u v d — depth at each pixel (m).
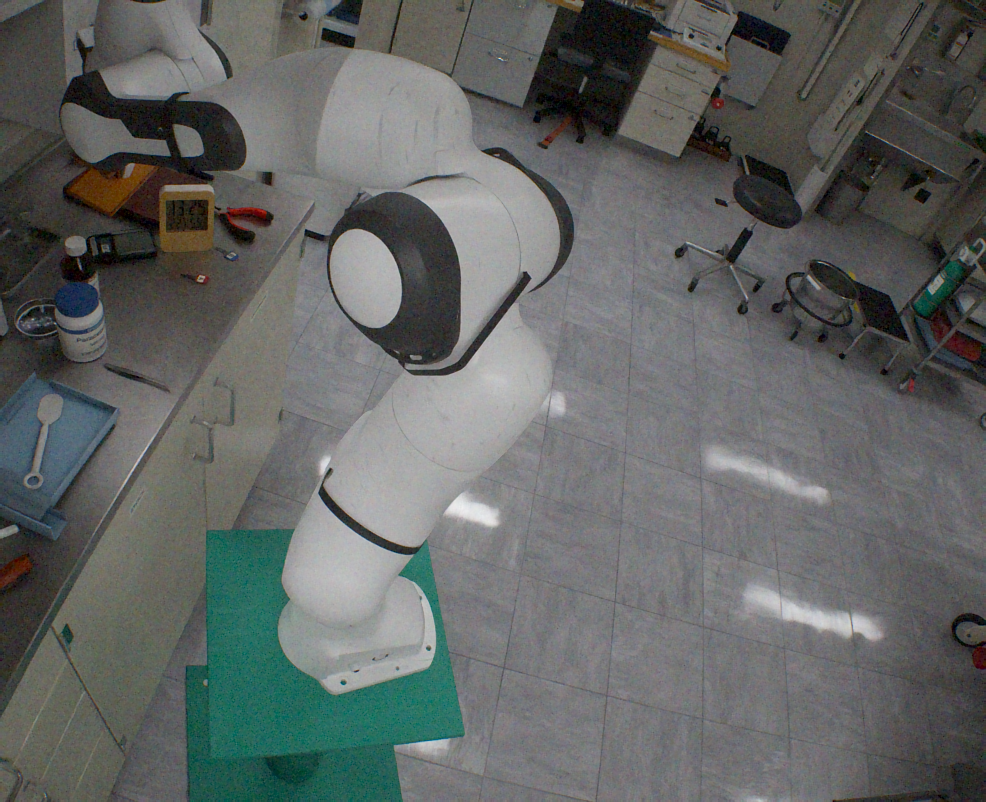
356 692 0.927
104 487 0.906
